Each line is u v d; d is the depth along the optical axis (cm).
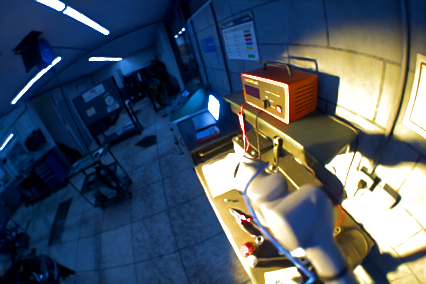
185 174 232.4
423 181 15.8
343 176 56.2
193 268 119.0
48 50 78.1
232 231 69.7
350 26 27.3
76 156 364.8
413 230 16.4
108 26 159.3
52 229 167.5
